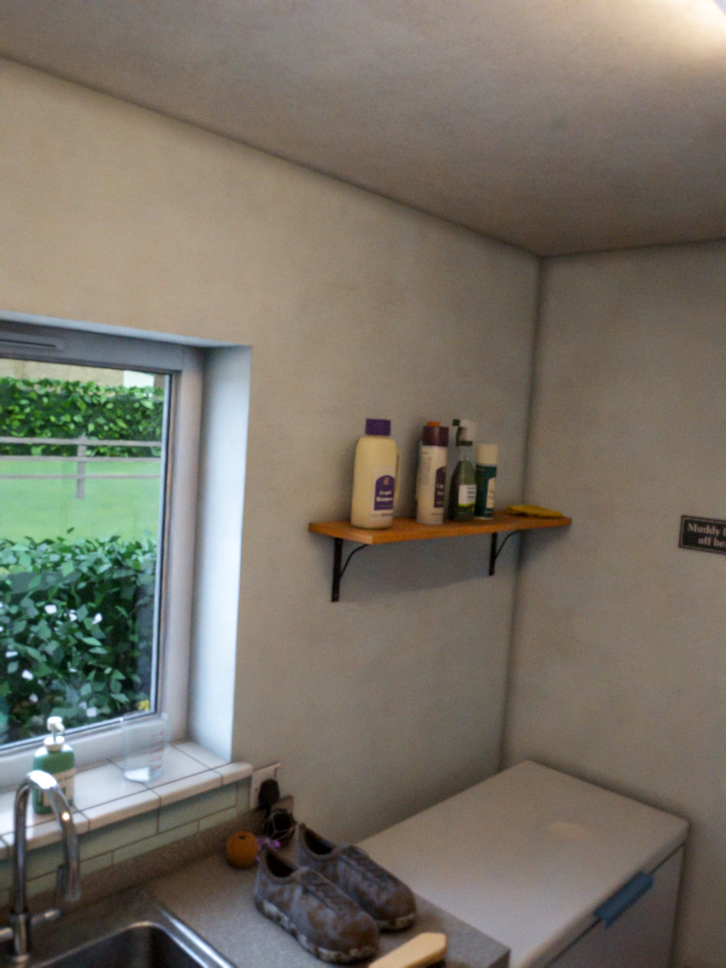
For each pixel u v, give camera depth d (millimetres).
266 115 1392
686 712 2085
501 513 2254
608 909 1663
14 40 1141
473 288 2149
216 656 1712
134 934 1392
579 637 2307
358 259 1818
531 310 2371
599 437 2261
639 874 1809
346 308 1805
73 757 1438
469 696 2326
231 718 1676
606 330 2243
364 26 1051
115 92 1322
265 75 1225
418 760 2173
